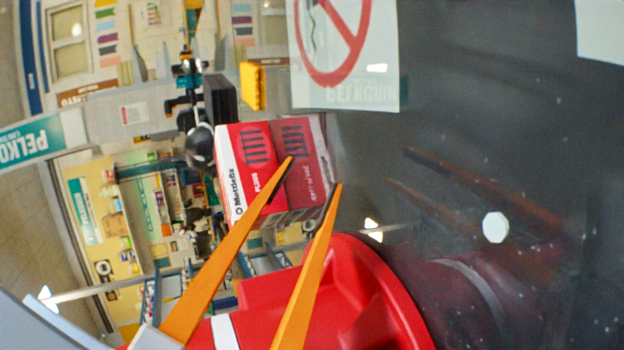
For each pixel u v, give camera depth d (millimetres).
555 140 68
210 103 590
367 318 154
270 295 205
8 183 4043
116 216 6012
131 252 6468
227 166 298
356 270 173
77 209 5858
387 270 155
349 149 190
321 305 184
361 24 139
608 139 51
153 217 6506
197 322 100
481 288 111
